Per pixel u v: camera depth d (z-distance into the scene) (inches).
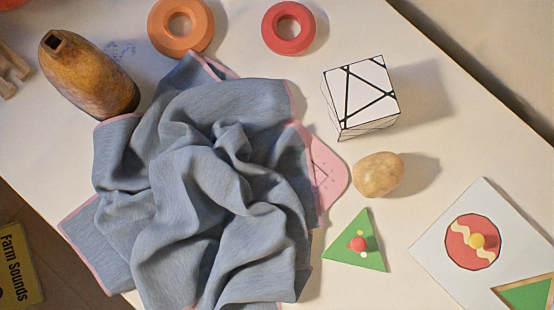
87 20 32.65
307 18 31.69
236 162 29.19
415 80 32.07
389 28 32.44
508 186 31.34
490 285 30.35
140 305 30.78
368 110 29.59
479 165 31.49
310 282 30.84
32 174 31.66
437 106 31.89
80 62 28.22
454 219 31.00
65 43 27.83
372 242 30.82
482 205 30.84
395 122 31.81
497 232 30.67
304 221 30.35
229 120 30.97
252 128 31.02
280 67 32.23
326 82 29.79
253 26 32.52
